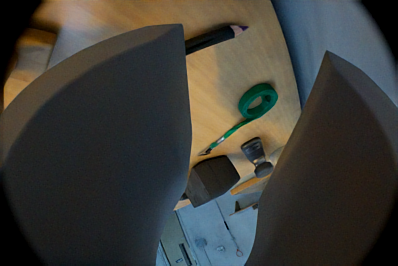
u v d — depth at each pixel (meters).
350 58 0.078
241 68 0.160
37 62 0.064
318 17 0.082
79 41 0.084
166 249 3.923
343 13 0.055
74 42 0.082
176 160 0.066
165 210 0.076
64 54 0.085
